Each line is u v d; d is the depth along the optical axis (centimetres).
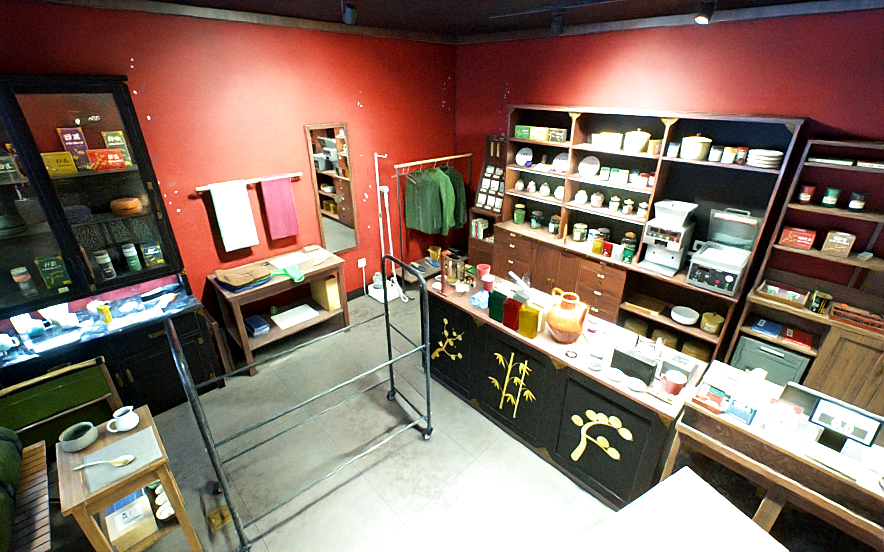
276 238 352.2
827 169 257.5
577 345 231.5
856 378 251.6
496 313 251.6
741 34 268.1
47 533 173.6
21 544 169.4
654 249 332.2
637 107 327.7
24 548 168.0
